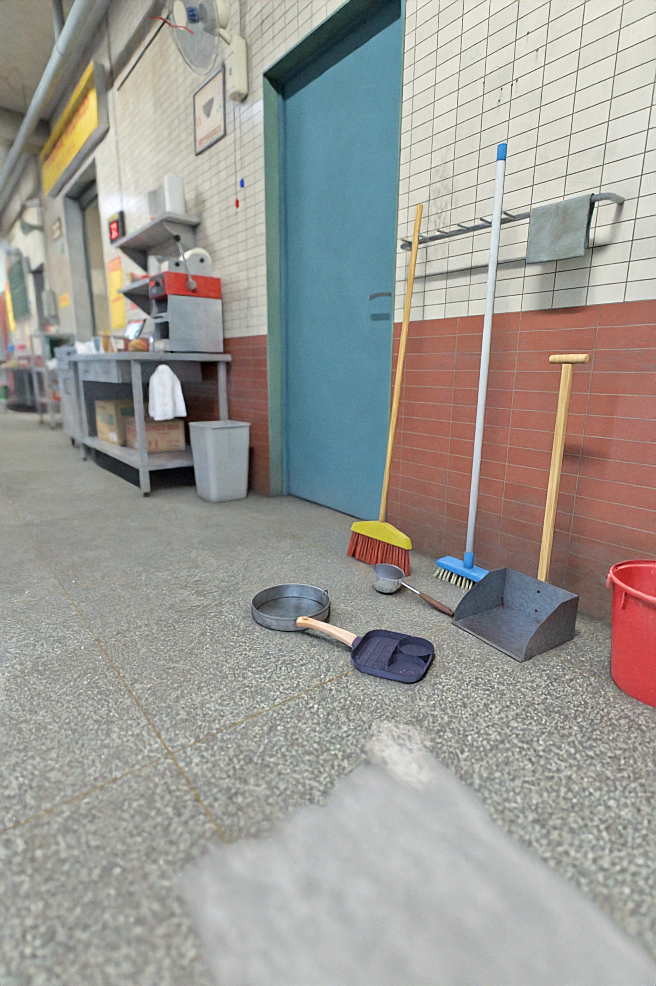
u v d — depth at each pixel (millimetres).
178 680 1201
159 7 3161
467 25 1576
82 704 1112
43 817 833
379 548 1882
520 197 1520
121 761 953
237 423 2933
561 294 1465
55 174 5319
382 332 2197
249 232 2714
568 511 1540
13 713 1081
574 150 1383
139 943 652
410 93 1778
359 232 2222
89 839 795
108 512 2583
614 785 908
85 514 2544
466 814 845
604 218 1348
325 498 2696
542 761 962
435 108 1707
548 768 945
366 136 2112
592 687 1189
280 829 815
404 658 1276
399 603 1607
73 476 3423
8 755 965
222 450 2734
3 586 1704
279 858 767
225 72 2680
